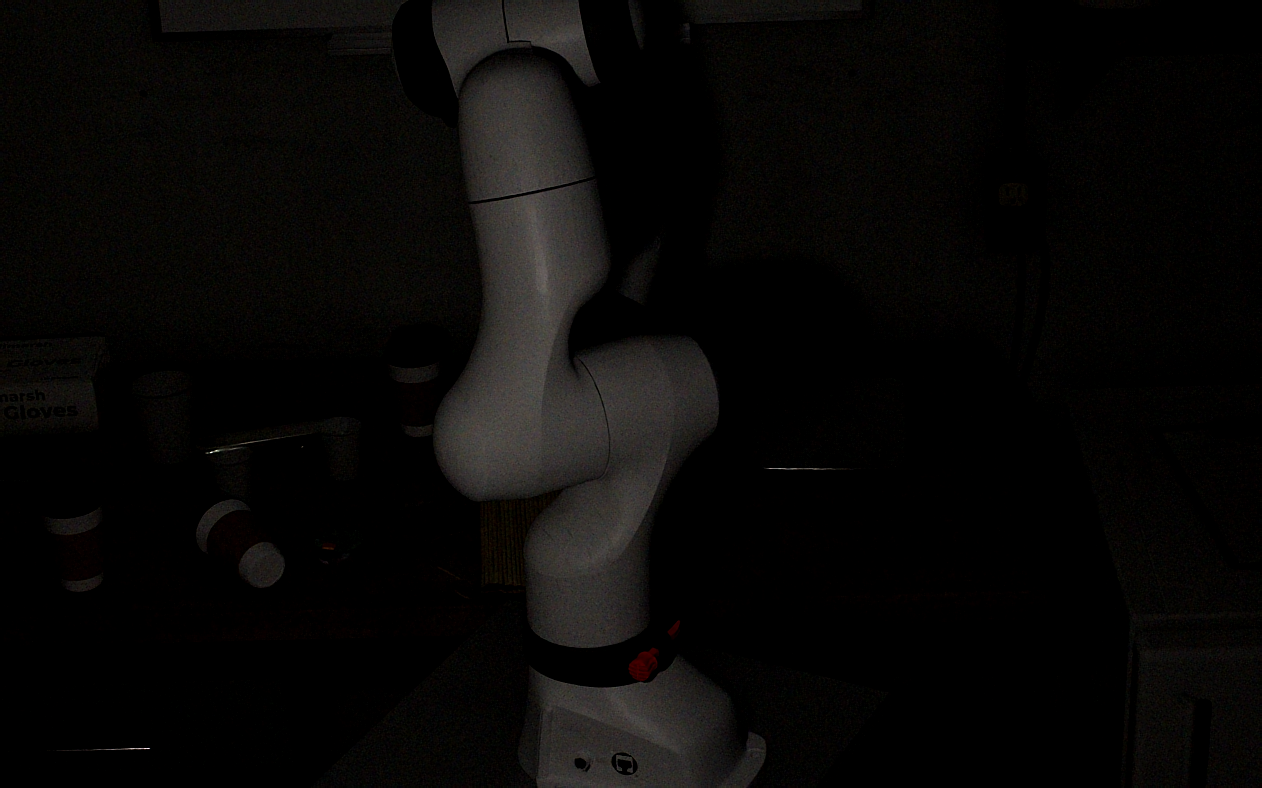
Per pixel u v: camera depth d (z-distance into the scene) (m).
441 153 3.030
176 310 3.122
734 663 2.485
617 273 2.531
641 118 3.008
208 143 3.027
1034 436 3.188
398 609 2.624
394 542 2.741
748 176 3.039
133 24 2.963
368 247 3.083
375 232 3.075
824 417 2.918
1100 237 3.070
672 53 2.973
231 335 3.136
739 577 2.652
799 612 2.621
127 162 3.038
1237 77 2.980
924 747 3.392
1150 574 2.725
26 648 2.677
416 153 3.030
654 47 2.970
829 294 3.105
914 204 3.053
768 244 3.077
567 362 2.160
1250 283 3.094
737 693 2.439
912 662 3.334
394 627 2.633
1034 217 3.008
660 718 2.263
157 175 3.045
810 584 2.635
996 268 3.088
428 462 2.896
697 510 2.778
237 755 2.719
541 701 2.285
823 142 3.020
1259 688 2.615
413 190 3.051
